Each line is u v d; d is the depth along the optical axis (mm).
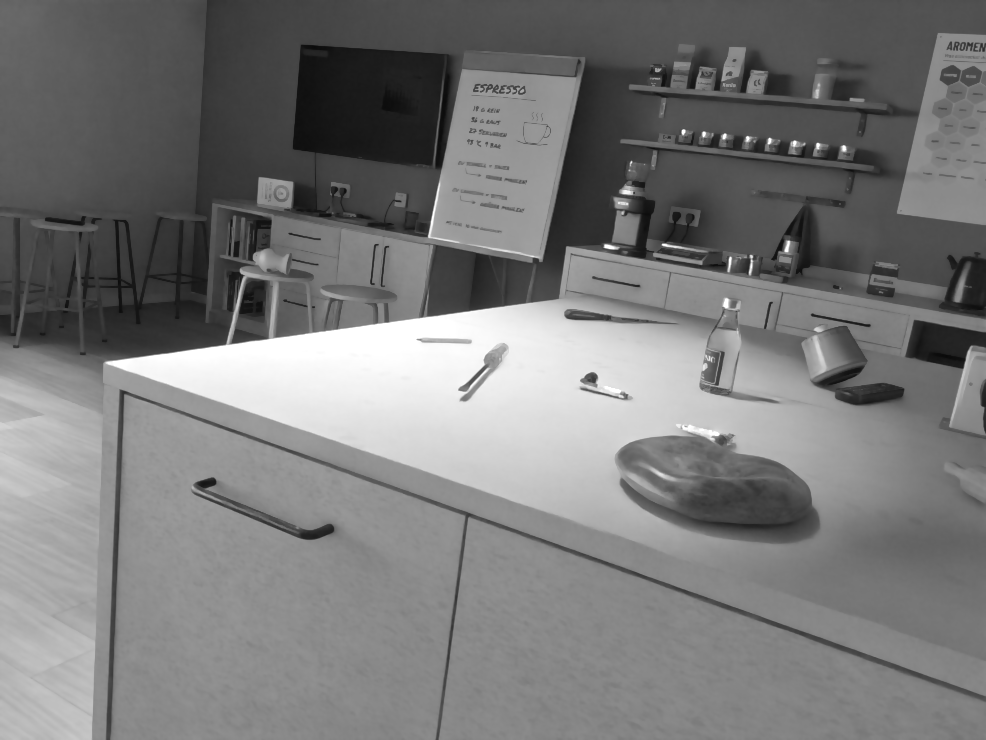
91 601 2348
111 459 1275
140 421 1240
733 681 847
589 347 1834
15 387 4015
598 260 4222
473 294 5300
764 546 906
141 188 5969
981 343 3940
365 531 1056
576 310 2153
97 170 5662
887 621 775
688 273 4009
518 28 4933
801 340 2303
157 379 1208
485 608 982
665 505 944
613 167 4755
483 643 990
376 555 1052
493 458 1066
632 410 1375
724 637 846
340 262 5207
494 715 995
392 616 1052
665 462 997
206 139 6250
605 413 1336
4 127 5100
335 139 5559
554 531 918
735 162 4429
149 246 6128
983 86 3849
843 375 1702
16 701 1919
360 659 1087
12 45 5036
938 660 746
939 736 759
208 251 6381
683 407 1436
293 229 5357
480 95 4691
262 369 1330
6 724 1844
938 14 3907
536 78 4535
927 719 762
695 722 872
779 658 821
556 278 5010
